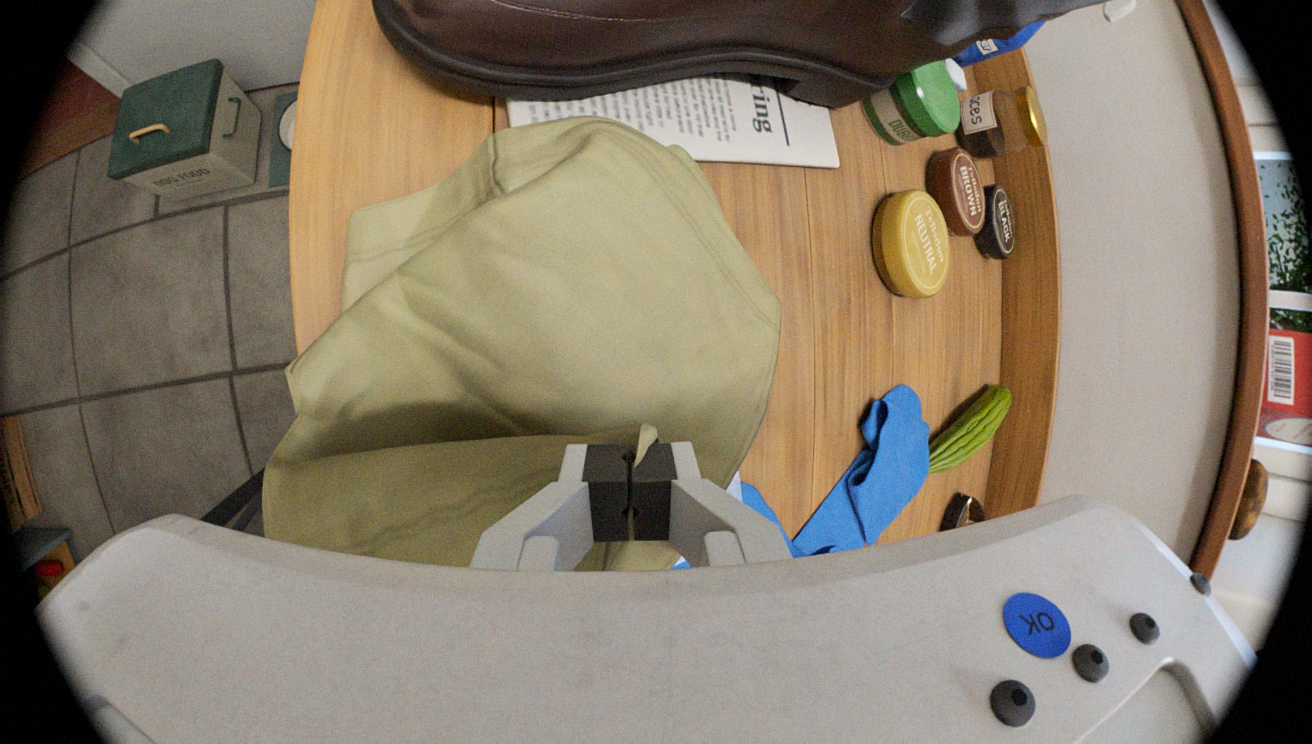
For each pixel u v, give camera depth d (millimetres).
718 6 125
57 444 387
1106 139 237
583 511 80
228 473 706
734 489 166
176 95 370
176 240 589
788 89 200
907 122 229
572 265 119
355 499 100
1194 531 178
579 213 113
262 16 420
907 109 218
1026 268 346
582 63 137
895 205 239
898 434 273
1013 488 379
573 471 83
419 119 138
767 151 206
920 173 284
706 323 145
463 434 143
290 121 681
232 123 524
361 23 118
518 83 134
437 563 97
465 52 115
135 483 556
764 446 232
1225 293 152
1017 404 374
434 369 130
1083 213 284
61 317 391
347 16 114
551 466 106
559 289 120
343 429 129
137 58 285
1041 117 249
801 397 241
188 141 411
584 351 126
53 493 362
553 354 123
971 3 102
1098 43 201
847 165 243
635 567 133
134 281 534
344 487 101
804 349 238
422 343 126
